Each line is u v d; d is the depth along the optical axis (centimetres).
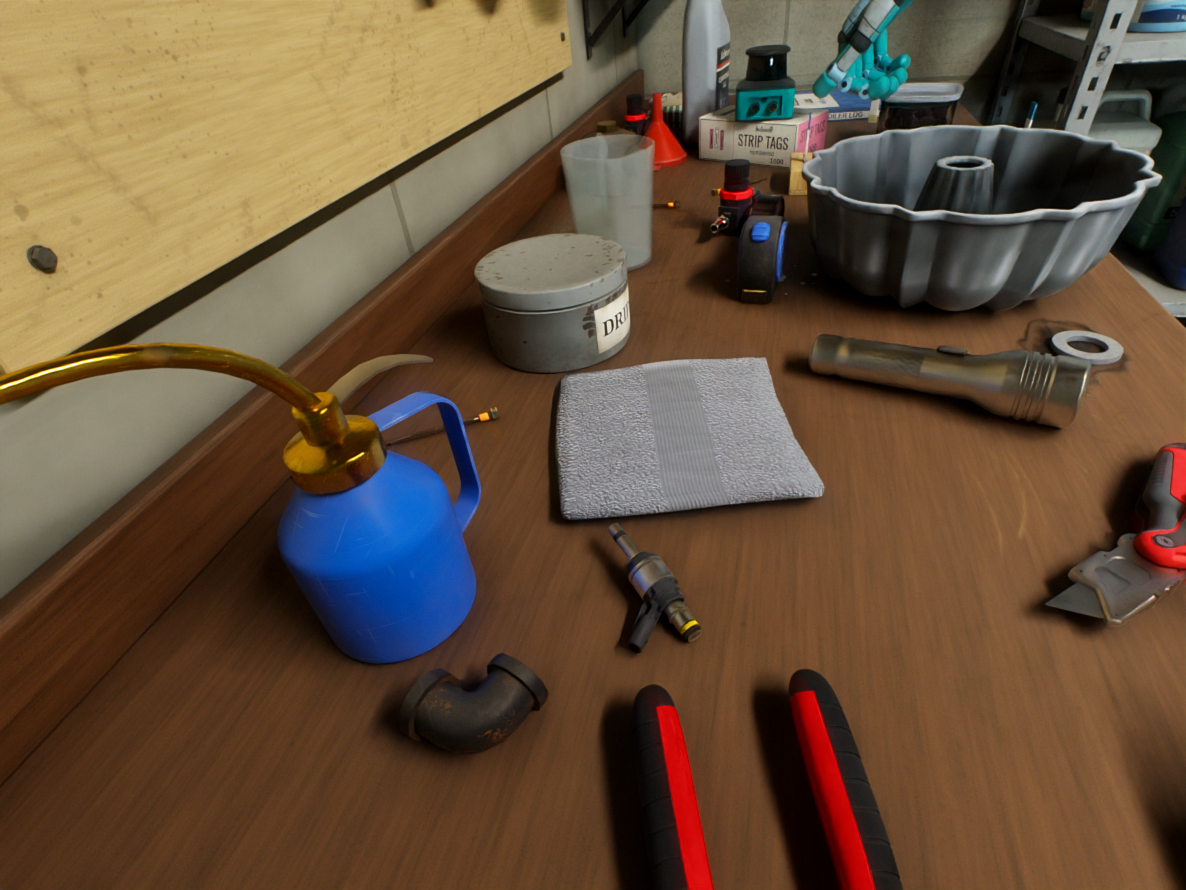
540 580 33.2
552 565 34.0
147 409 33.9
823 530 34.2
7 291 25.4
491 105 66.7
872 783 23.9
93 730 28.6
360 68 45.5
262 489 39.7
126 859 24.1
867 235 48.8
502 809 24.3
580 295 46.1
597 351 49.7
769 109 85.6
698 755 25.3
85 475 31.0
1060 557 31.4
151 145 30.8
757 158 90.6
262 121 37.3
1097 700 25.6
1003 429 39.6
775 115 86.7
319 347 44.1
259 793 25.7
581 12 99.4
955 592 30.3
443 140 61.5
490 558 34.8
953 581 30.8
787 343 50.4
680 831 21.2
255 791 25.7
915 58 128.3
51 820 25.6
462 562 30.5
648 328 54.6
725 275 61.9
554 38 83.1
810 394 44.5
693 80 97.0
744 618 30.2
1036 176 58.4
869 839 20.6
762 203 66.7
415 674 29.4
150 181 30.9
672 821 21.4
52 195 26.7
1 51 24.6
